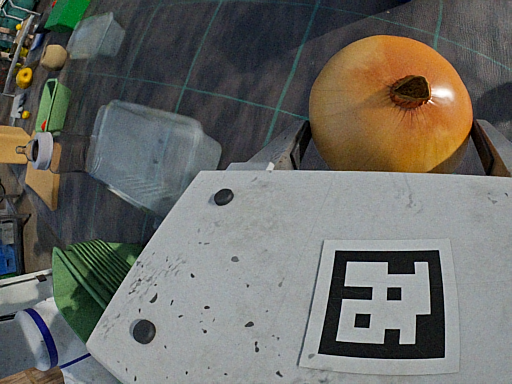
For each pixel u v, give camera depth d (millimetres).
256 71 305
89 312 296
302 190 71
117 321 54
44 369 340
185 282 59
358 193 64
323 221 61
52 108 439
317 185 70
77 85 468
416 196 57
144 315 54
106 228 423
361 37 257
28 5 2631
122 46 404
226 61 320
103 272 263
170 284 59
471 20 203
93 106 436
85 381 397
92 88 440
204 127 334
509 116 199
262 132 305
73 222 473
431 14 222
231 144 320
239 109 315
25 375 724
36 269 2292
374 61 98
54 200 500
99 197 427
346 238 55
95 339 51
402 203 57
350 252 52
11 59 1364
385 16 244
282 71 293
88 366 424
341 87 106
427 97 85
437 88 89
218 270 59
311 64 280
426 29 228
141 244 386
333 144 116
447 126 91
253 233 64
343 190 66
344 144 111
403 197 58
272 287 52
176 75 351
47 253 2075
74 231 473
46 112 479
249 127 311
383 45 99
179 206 82
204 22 333
